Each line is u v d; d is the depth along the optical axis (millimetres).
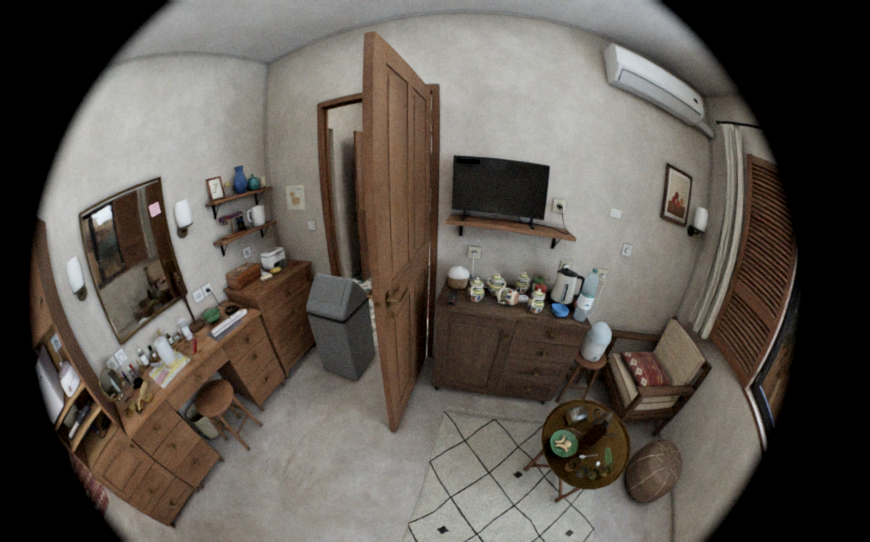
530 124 1082
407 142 958
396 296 1126
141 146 538
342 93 1250
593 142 993
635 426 1195
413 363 1688
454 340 1480
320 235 1867
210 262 1360
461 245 1591
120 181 485
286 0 412
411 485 1132
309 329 2049
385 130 724
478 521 888
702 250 887
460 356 1529
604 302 1442
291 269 1796
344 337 1649
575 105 914
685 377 847
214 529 554
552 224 1338
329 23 811
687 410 801
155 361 855
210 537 481
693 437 610
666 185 868
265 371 1517
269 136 1530
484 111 1124
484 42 858
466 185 1276
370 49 492
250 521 727
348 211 3165
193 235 1170
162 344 803
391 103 717
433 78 1084
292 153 1568
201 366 980
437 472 1202
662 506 470
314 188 1675
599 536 561
